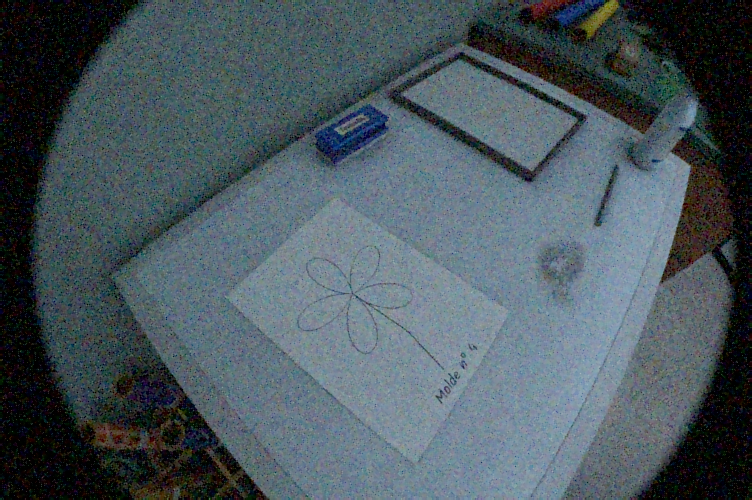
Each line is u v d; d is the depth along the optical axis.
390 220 0.450
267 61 0.416
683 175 0.523
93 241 0.366
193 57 0.336
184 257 0.412
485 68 0.654
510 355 0.356
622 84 0.602
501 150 0.524
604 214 0.457
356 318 0.373
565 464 0.297
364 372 0.342
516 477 0.292
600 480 0.990
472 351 0.356
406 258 0.416
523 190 0.485
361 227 0.440
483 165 0.510
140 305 0.375
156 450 0.647
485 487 0.288
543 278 0.408
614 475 0.995
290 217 0.449
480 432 0.315
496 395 0.334
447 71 0.648
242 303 0.379
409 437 0.310
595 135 0.565
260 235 0.432
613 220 0.461
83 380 0.464
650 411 1.108
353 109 0.577
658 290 1.385
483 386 0.339
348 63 0.535
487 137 0.540
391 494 0.285
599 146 0.549
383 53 0.585
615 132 0.574
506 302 0.390
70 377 0.434
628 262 0.423
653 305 1.345
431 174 0.497
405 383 0.338
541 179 0.498
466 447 0.308
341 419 0.320
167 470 0.603
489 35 0.731
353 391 0.332
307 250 0.419
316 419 0.319
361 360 0.349
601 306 0.388
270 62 0.420
